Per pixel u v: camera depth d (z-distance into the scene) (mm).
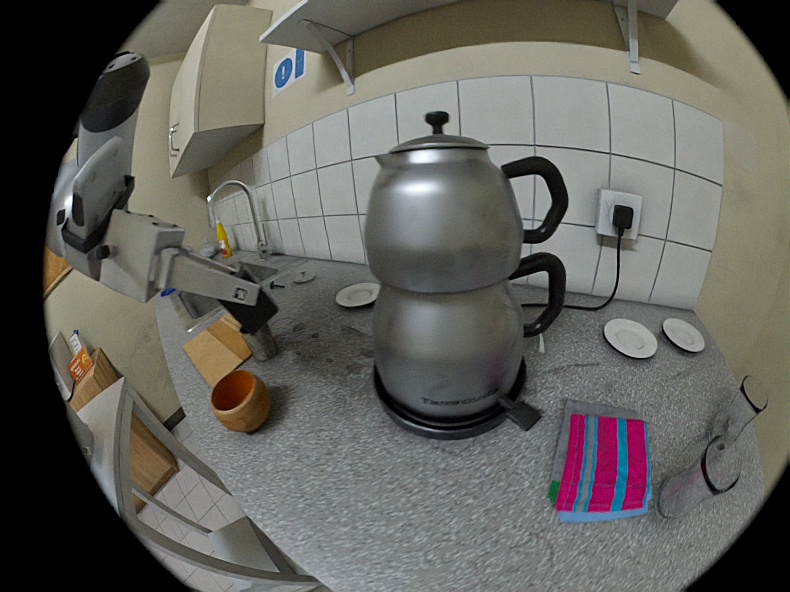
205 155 667
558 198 198
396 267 171
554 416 236
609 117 305
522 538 118
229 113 481
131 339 569
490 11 276
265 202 792
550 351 337
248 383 254
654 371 254
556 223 208
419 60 389
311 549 100
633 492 114
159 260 96
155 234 88
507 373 219
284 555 312
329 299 521
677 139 248
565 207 200
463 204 151
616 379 263
